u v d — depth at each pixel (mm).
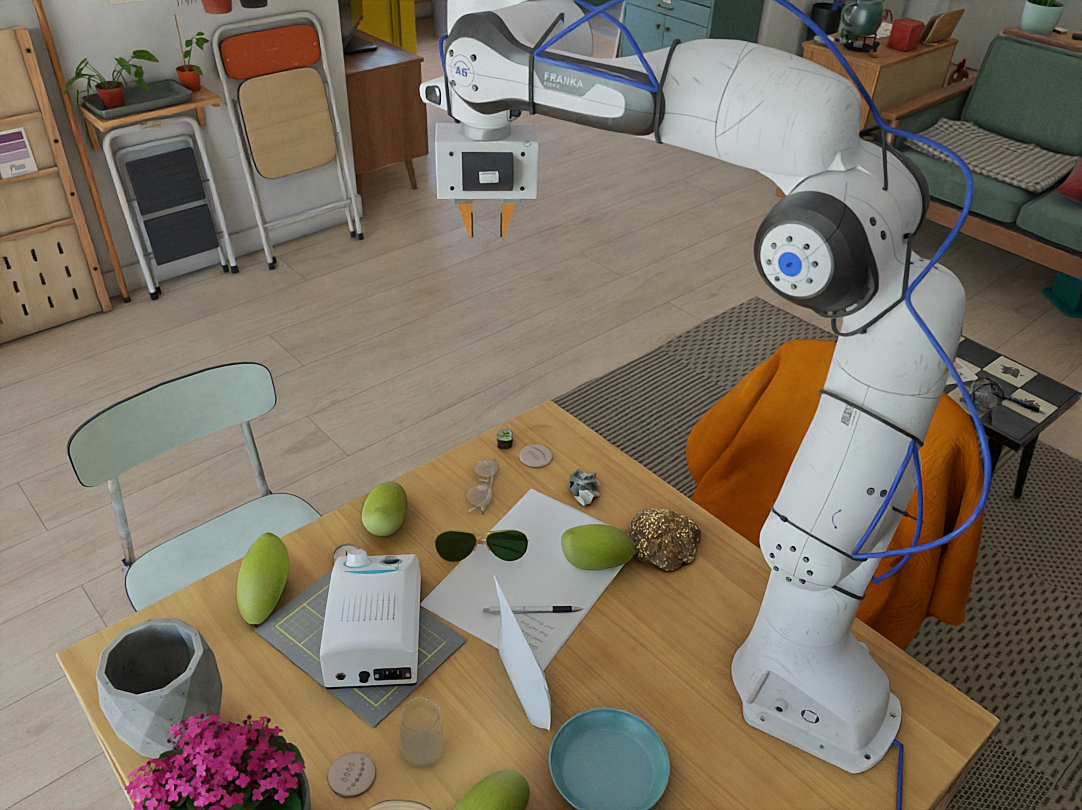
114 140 3047
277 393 2886
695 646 1252
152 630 1049
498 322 3270
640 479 1520
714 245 3814
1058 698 2081
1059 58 3547
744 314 3371
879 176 818
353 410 2832
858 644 1143
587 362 3092
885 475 902
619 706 1171
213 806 841
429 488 1482
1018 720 2031
